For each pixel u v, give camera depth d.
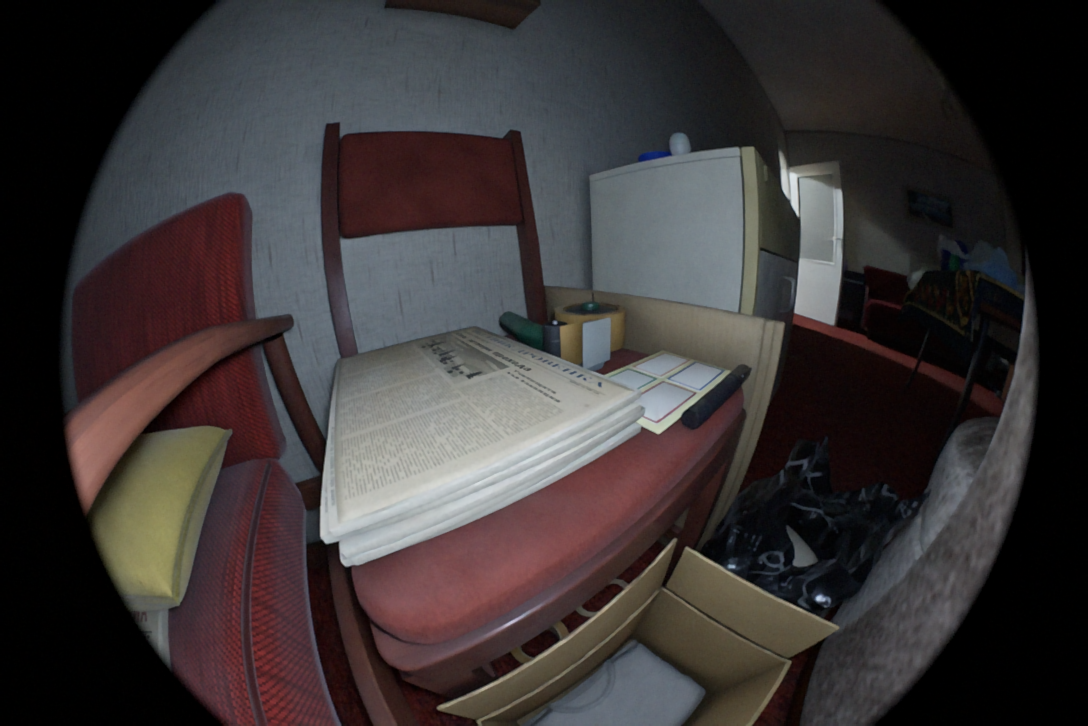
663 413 0.218
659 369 0.301
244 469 0.186
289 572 0.140
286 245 0.313
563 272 0.669
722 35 0.917
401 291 0.462
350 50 0.228
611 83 0.581
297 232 0.319
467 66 0.372
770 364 0.262
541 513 0.137
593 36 0.488
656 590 0.246
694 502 0.338
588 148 0.608
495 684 0.109
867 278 1.912
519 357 0.275
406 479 0.120
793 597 0.149
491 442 0.150
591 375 0.228
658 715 0.165
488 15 0.312
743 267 0.409
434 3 0.237
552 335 0.295
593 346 0.316
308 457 0.408
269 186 0.259
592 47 0.502
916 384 0.869
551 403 0.188
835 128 1.532
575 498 0.146
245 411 0.205
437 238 0.474
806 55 0.732
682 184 0.440
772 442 0.792
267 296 0.313
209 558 0.077
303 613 0.120
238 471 0.180
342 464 0.126
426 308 0.499
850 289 2.045
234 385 0.196
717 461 0.236
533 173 0.546
